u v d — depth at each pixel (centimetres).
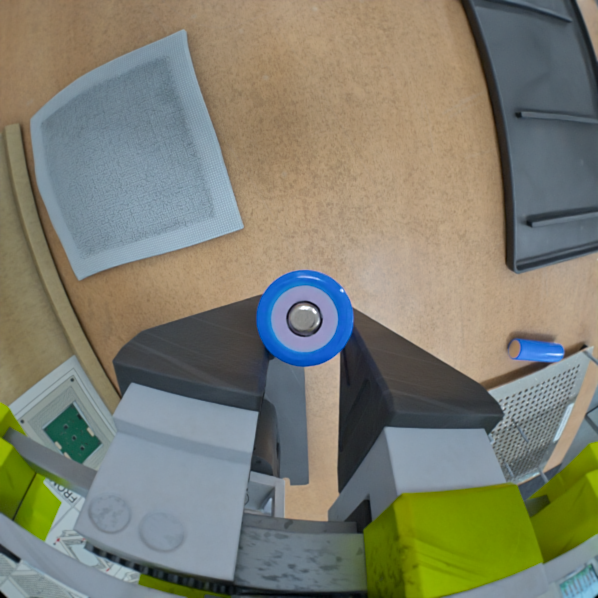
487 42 13.4
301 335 5.7
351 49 14.6
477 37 13.2
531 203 17.8
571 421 28.5
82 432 20.7
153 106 15.3
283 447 25.2
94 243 18.5
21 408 15.9
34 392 17.2
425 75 15.1
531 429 26.4
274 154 17.2
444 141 16.8
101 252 18.8
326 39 14.3
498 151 16.8
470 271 20.2
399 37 14.1
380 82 15.4
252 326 7.1
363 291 20.6
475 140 16.6
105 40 13.2
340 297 5.6
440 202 18.3
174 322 6.3
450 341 22.4
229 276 20.1
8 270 16.0
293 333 5.7
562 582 101.7
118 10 12.3
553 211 17.9
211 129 16.0
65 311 19.8
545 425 26.5
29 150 15.7
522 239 18.9
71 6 11.3
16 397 15.7
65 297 19.9
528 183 17.3
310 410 24.7
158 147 16.3
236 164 17.4
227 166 17.4
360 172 17.7
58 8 11.0
